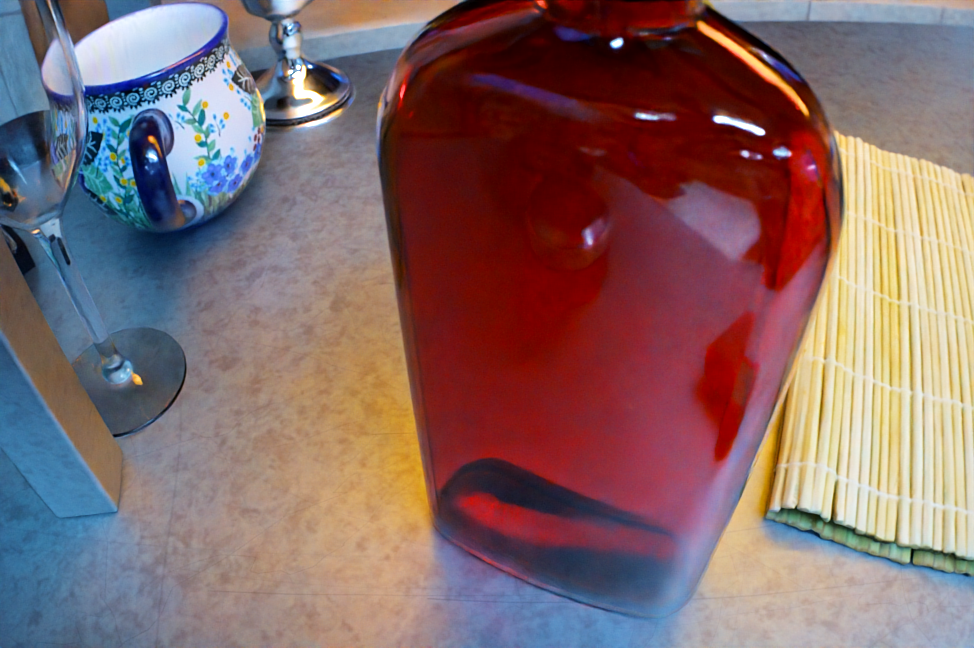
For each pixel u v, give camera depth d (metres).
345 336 0.321
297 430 0.289
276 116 0.423
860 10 0.561
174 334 0.324
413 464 0.278
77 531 0.257
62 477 0.243
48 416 0.220
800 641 0.225
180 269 0.352
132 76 0.367
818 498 0.247
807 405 0.278
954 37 0.529
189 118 0.314
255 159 0.357
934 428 0.270
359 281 0.343
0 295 0.195
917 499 0.248
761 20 0.557
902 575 0.237
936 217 0.353
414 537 0.258
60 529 0.258
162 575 0.247
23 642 0.225
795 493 0.251
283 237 0.365
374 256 0.353
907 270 0.330
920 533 0.239
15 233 0.352
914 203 0.361
